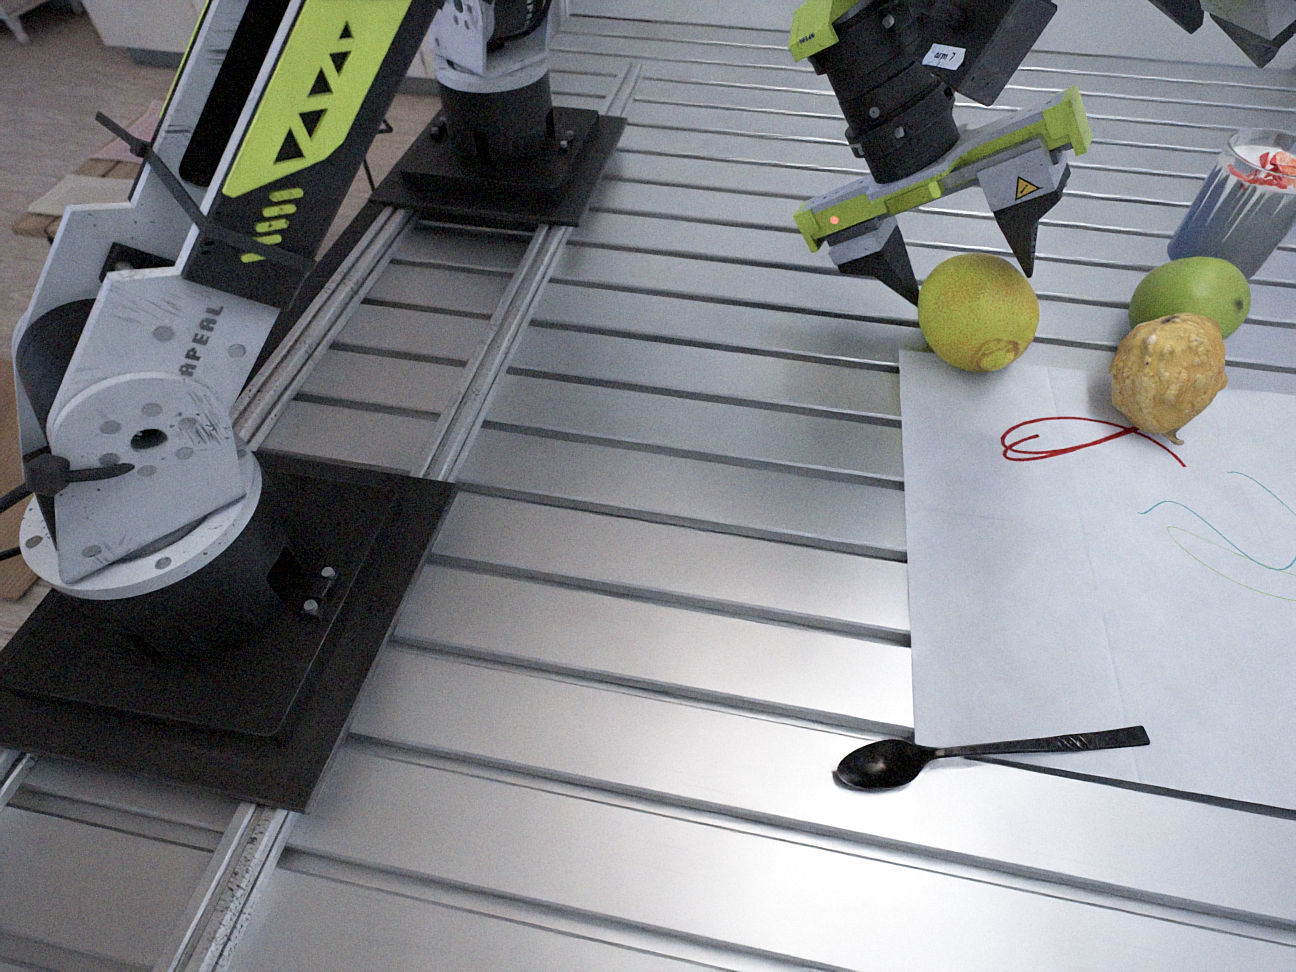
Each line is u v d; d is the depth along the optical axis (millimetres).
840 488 463
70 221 264
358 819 341
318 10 223
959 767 356
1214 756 359
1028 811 343
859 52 419
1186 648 394
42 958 317
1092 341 551
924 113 434
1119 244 628
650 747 362
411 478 433
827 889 323
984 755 359
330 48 231
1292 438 489
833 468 473
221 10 254
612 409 506
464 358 538
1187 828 339
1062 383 521
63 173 2459
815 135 747
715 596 414
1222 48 840
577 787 361
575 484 464
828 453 481
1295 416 501
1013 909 318
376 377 525
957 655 392
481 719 370
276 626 357
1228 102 794
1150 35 844
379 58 242
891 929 314
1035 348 545
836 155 722
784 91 816
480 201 621
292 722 336
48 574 296
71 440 254
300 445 485
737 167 707
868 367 541
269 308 276
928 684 381
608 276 599
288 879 325
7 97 2806
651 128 756
